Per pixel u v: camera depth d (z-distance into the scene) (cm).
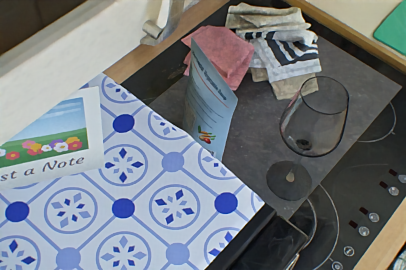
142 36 49.9
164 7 50.0
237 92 107.2
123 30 47.0
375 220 93.8
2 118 41.2
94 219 58.0
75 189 59.8
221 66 107.5
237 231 58.7
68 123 53.7
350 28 118.7
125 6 45.2
